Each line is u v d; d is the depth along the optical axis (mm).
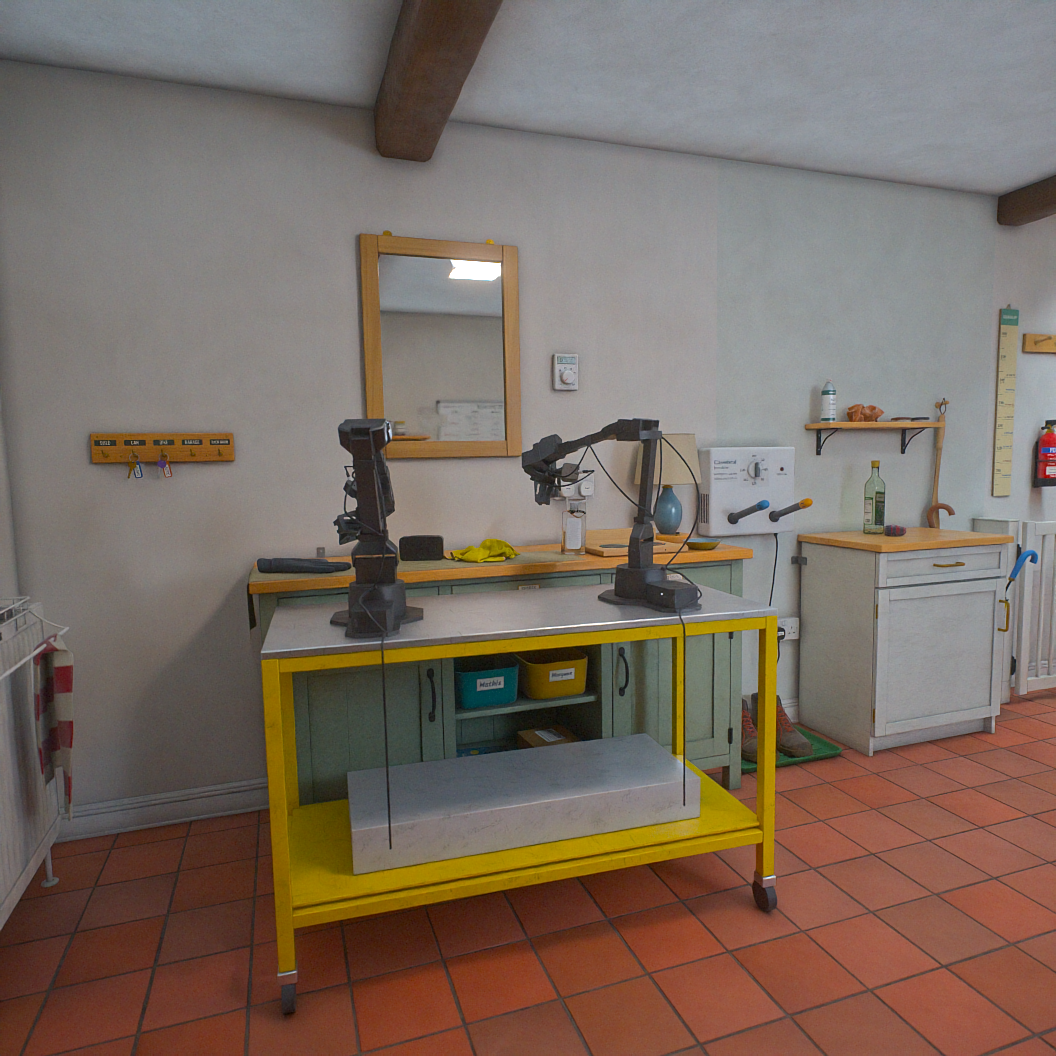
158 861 2015
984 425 3202
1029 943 1606
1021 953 1574
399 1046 1355
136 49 1902
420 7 1561
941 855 1967
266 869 1963
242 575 2246
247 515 2236
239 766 2292
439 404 2389
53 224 2005
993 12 1816
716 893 1818
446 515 2441
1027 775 2451
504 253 2402
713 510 2672
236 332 2181
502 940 1651
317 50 1923
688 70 2058
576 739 2318
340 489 2320
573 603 1776
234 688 2267
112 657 2147
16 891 1556
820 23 1848
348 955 1611
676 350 2671
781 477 2758
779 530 2777
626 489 2653
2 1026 1423
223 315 2165
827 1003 1444
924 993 1463
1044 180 2926
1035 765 2524
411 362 2347
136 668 2171
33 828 1677
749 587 2868
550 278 2488
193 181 2108
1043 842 2023
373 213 2280
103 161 2031
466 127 2351
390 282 2303
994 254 3135
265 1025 1413
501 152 2395
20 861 1588
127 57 1938
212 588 2221
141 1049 1360
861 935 1644
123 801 2184
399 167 2293
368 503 1559
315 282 2241
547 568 2072
